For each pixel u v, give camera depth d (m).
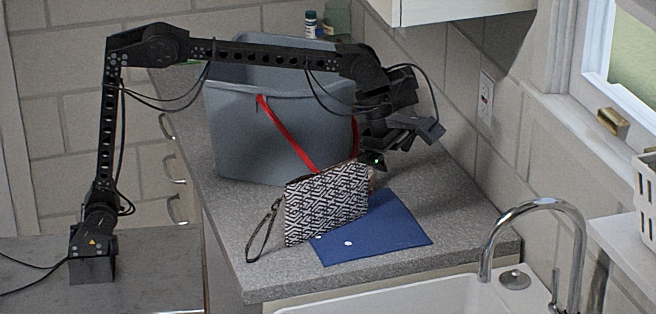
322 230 2.460
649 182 1.493
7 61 3.161
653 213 1.458
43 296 2.311
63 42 3.199
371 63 2.186
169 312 2.262
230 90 2.546
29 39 3.164
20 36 3.152
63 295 2.314
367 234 2.466
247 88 2.518
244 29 3.349
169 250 2.454
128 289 2.330
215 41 2.161
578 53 2.170
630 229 1.537
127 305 2.283
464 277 2.405
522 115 2.379
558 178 2.266
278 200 2.349
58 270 2.391
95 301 2.295
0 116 3.234
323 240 2.445
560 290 2.339
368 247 2.421
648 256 1.480
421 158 2.761
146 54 2.108
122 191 3.489
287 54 2.171
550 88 2.236
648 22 1.328
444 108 2.809
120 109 3.353
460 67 2.663
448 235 2.464
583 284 2.235
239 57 2.189
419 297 2.391
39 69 3.216
